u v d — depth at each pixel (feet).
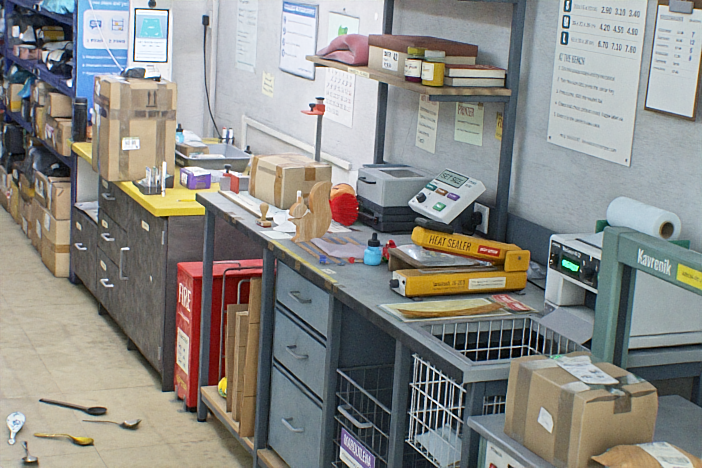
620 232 9.149
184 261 16.497
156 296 16.688
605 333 9.305
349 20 17.179
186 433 15.455
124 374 17.349
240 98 21.270
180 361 16.295
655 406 8.480
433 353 9.867
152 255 16.806
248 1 20.770
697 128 10.816
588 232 12.305
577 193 12.454
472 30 14.215
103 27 20.868
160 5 20.650
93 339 18.727
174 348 16.701
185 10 22.456
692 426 9.400
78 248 20.346
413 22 15.505
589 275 10.390
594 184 12.192
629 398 8.358
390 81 13.379
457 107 14.565
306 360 12.840
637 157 11.576
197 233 16.487
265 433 13.931
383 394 12.478
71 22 21.185
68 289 21.196
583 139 12.310
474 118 14.222
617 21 11.765
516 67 13.062
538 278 12.275
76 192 21.168
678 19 10.886
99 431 15.342
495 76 13.174
